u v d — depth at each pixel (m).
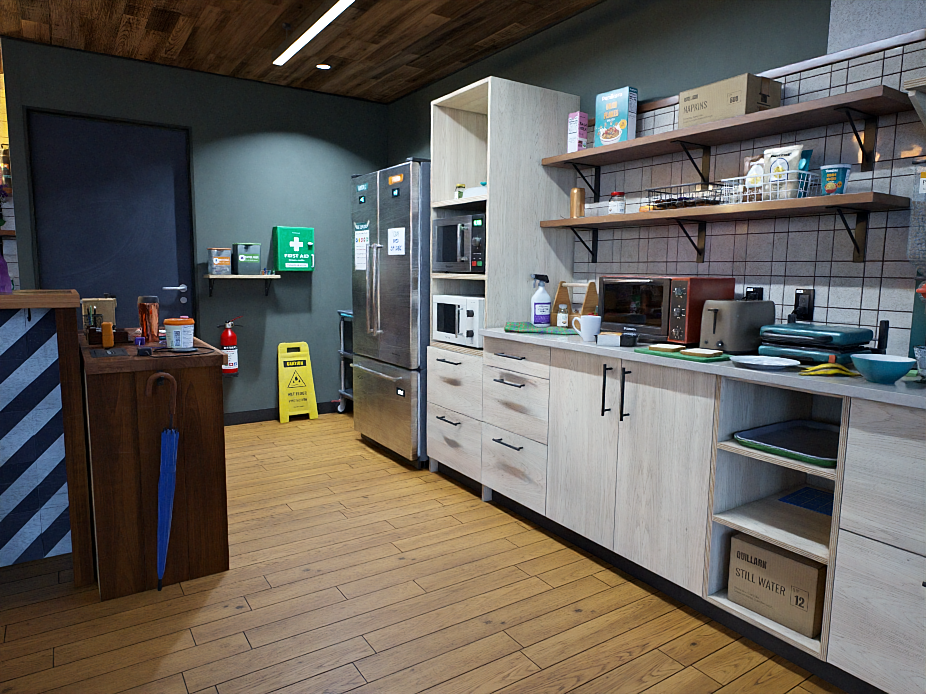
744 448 1.911
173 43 3.728
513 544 2.673
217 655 1.884
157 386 2.195
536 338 2.646
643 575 2.358
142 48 3.827
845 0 2.135
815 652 1.752
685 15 2.667
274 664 1.845
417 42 3.657
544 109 3.095
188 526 2.307
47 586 2.276
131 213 4.178
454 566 2.468
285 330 4.772
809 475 2.315
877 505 1.594
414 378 3.526
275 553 2.561
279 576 2.371
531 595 2.255
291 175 4.666
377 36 3.570
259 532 2.761
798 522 1.955
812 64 2.221
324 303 4.922
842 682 1.761
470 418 3.179
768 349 2.054
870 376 1.638
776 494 2.201
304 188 4.732
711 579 2.046
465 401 3.210
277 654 1.893
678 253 2.755
